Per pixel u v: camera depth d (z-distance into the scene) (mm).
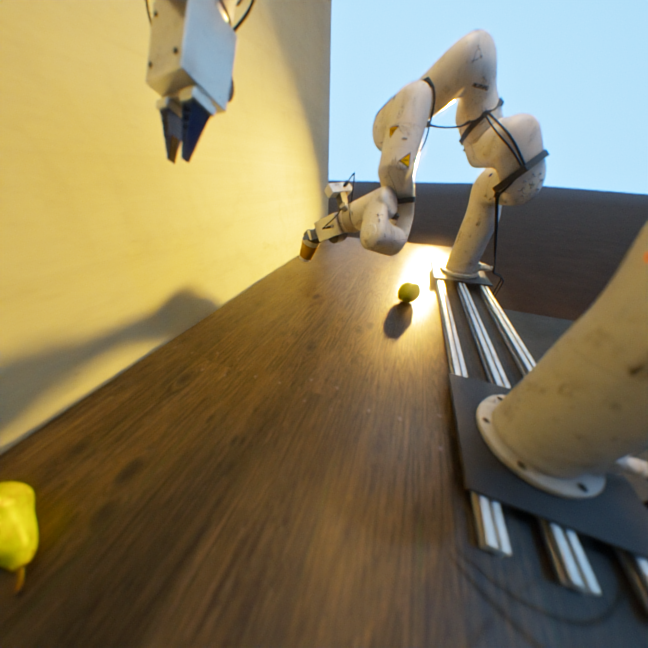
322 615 176
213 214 571
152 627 171
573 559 192
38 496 239
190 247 532
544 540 212
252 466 265
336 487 248
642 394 154
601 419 176
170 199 464
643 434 166
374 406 336
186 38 220
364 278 753
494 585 190
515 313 2100
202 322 521
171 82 247
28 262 308
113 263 398
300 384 370
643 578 184
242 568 197
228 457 274
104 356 419
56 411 373
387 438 295
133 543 209
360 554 205
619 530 201
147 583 189
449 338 447
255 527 220
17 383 325
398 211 532
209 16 229
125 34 344
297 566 198
